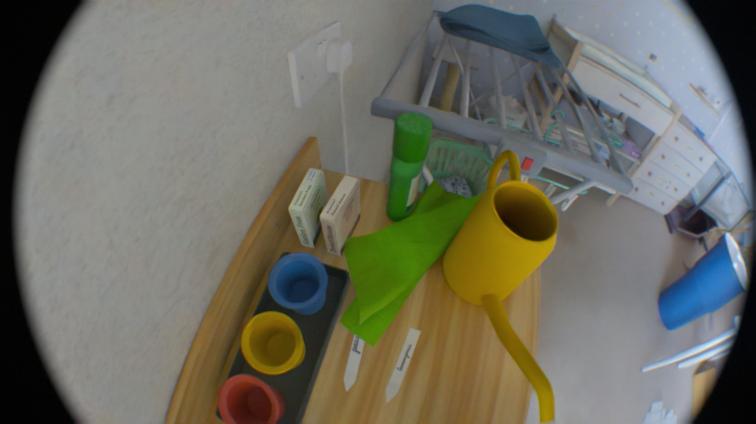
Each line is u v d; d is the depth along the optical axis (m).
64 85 0.057
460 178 1.507
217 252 0.259
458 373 0.292
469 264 0.297
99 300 0.111
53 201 0.070
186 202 0.199
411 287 0.354
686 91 0.994
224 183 0.247
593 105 1.279
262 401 0.249
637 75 0.884
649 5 0.737
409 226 0.392
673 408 0.676
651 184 1.413
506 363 0.298
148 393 0.152
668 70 0.992
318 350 0.298
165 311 0.186
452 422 0.255
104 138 0.101
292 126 0.355
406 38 0.943
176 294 0.201
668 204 1.449
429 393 0.277
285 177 0.361
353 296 0.344
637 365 0.924
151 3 0.090
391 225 0.400
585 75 1.004
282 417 0.245
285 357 0.284
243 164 0.272
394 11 0.656
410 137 0.288
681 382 0.768
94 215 0.105
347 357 0.298
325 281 0.289
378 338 0.313
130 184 0.134
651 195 1.481
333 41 0.348
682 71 0.911
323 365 0.290
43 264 0.063
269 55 0.248
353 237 0.389
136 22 0.088
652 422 0.672
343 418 0.254
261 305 0.306
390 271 0.353
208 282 0.250
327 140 0.500
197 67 0.162
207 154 0.211
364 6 0.442
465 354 0.306
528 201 0.303
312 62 0.328
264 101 0.272
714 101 0.789
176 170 0.178
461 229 0.320
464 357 0.304
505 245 0.246
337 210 0.313
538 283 0.365
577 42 0.893
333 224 0.309
